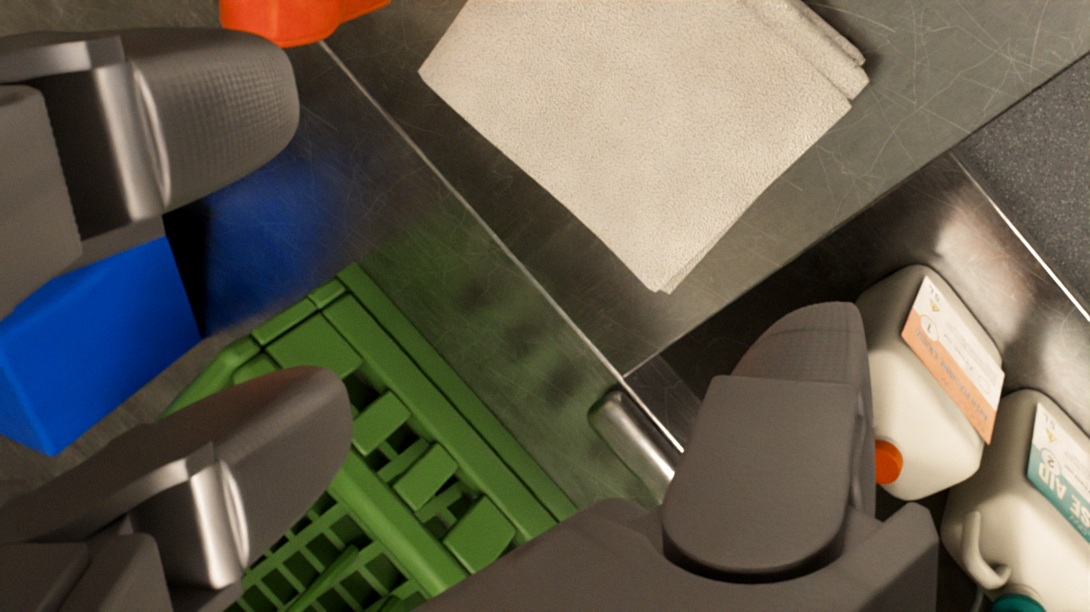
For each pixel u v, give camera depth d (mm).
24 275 100
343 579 695
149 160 126
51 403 570
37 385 557
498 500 563
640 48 435
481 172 522
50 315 550
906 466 1078
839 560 70
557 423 576
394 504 518
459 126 515
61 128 123
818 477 79
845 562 70
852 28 418
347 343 551
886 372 1075
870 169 441
